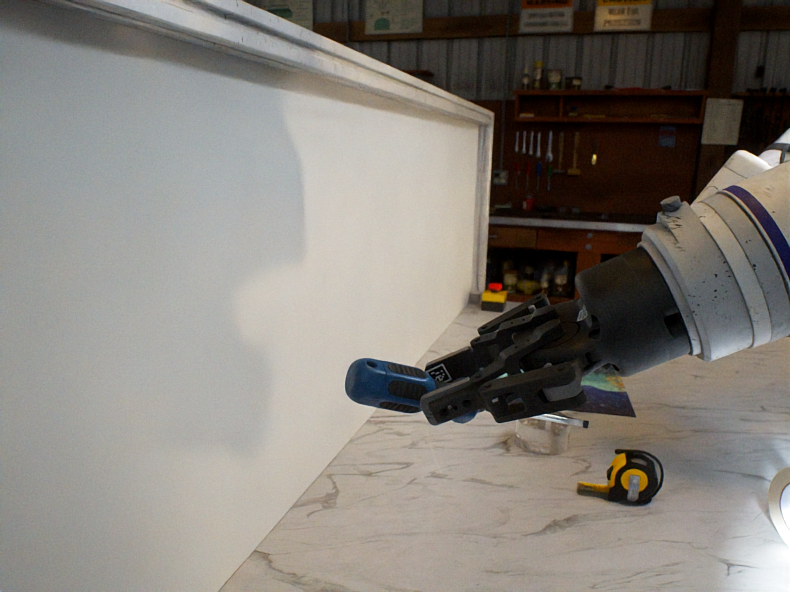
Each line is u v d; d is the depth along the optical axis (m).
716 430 1.083
